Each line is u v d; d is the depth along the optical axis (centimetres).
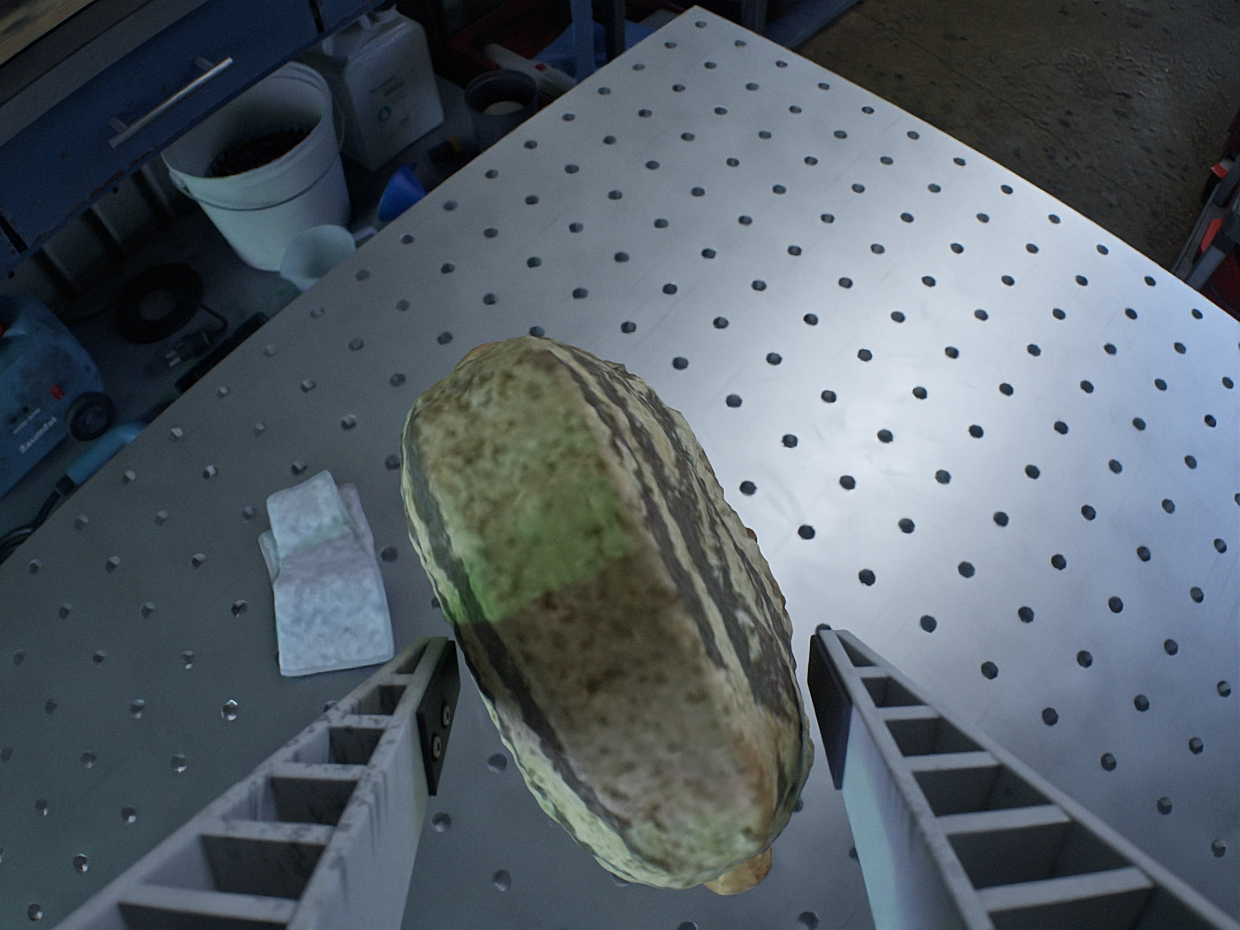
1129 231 173.0
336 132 153.3
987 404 64.0
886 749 8.7
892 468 61.6
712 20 86.0
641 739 9.1
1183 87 198.2
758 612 11.7
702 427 63.4
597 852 10.6
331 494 59.7
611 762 9.1
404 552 59.2
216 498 61.3
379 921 7.8
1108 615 56.2
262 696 54.6
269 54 87.7
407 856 9.1
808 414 63.8
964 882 6.5
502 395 10.4
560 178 75.2
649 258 70.7
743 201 73.6
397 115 151.3
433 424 10.6
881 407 64.0
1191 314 68.1
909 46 201.2
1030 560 58.2
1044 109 191.1
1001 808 8.3
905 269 70.1
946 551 58.7
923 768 8.3
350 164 158.3
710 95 80.2
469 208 73.7
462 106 165.0
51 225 78.6
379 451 62.9
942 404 64.1
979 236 71.8
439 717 10.6
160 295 145.0
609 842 10.1
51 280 140.0
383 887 8.1
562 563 9.5
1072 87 195.6
